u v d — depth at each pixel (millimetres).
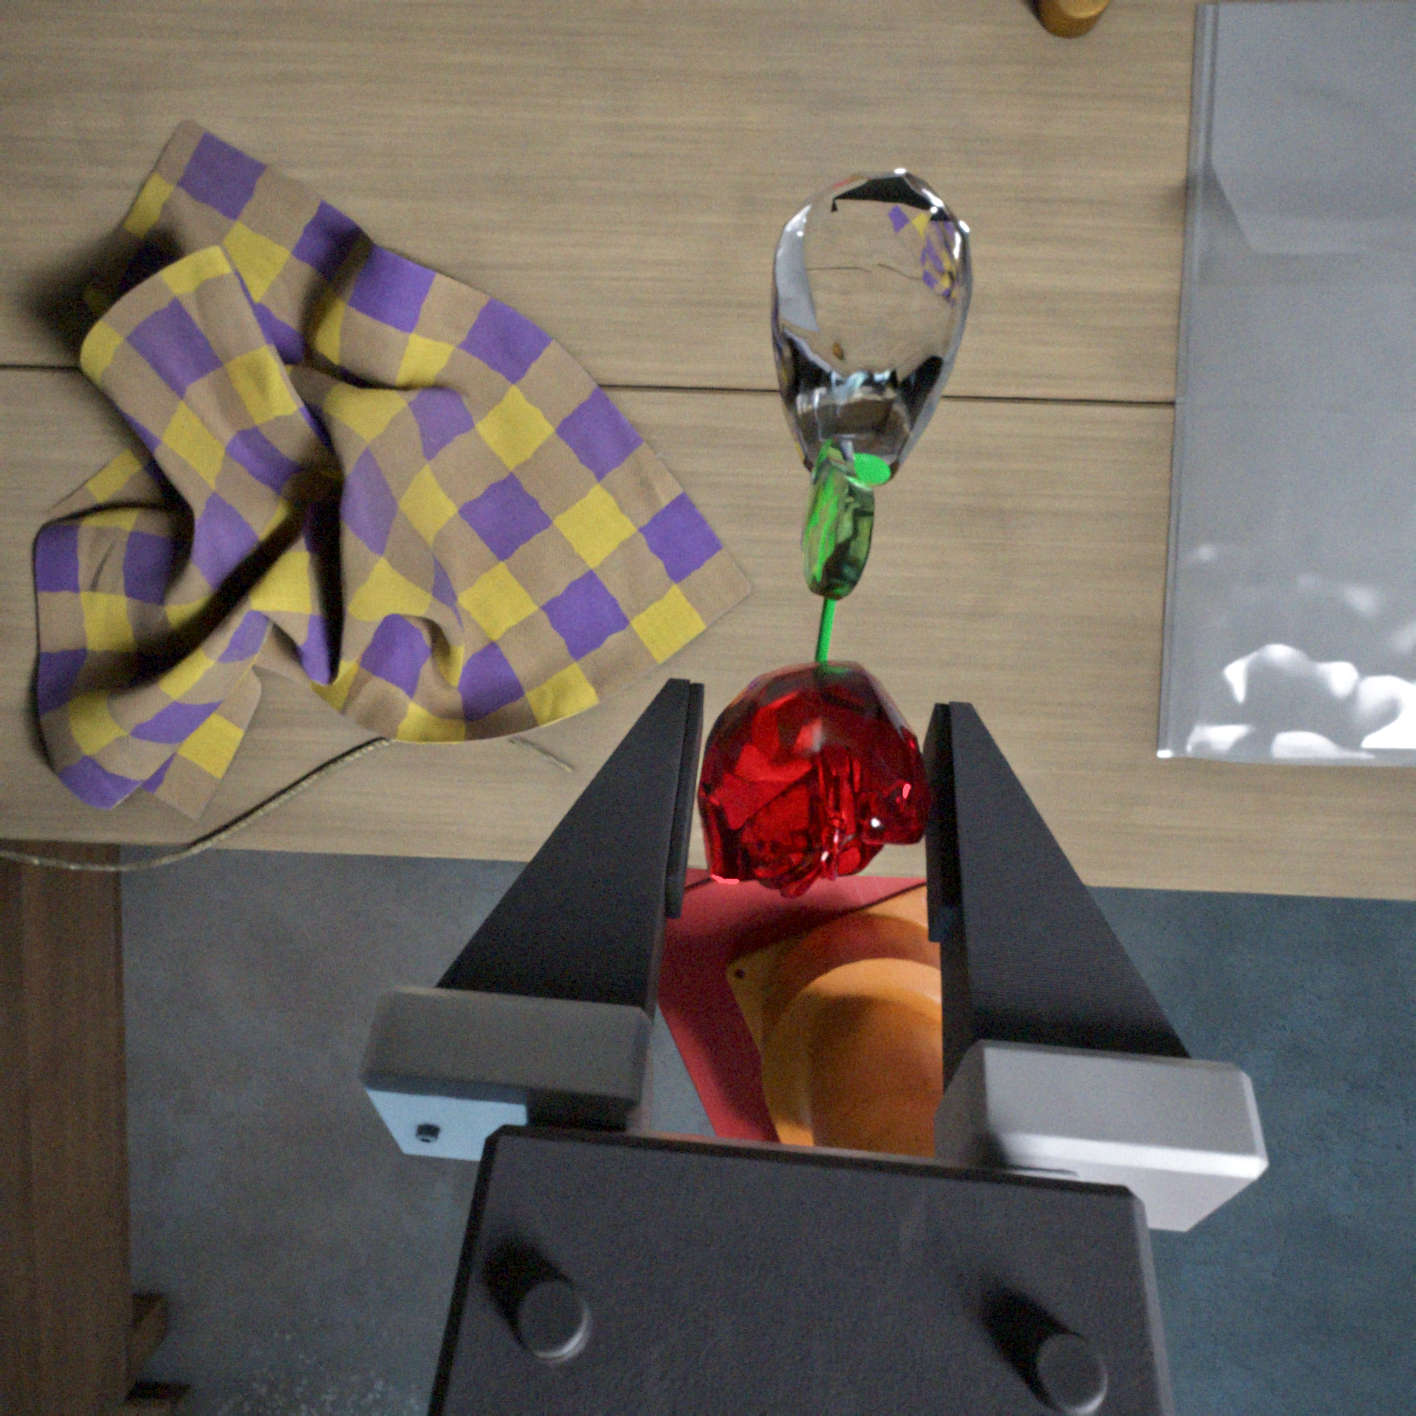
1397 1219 1430
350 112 482
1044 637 501
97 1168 1305
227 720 513
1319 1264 1441
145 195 487
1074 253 480
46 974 1192
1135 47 470
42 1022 1189
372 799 519
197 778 519
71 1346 1268
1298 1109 1417
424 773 517
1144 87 472
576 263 487
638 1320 97
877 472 165
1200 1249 1443
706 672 507
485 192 484
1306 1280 1444
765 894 648
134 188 489
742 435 494
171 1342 1502
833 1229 102
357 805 520
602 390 493
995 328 485
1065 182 477
